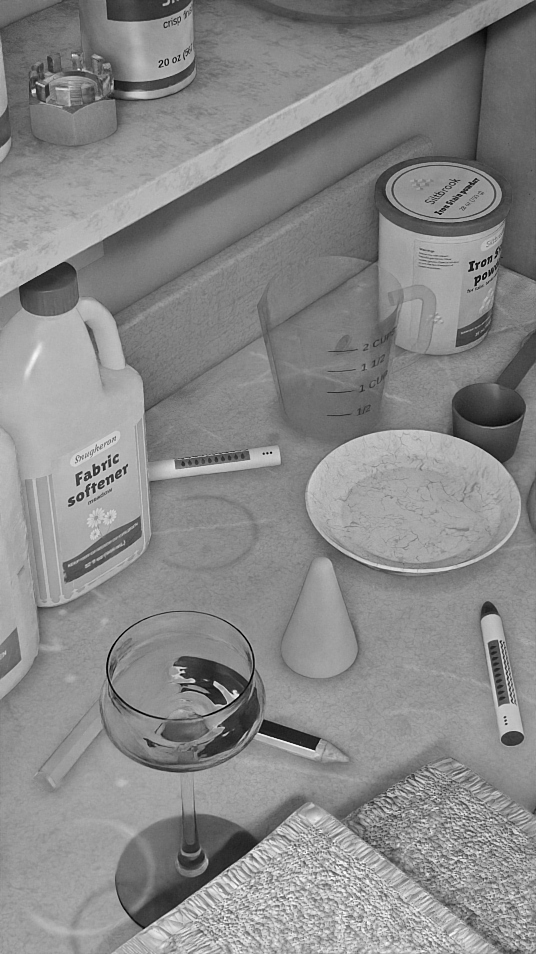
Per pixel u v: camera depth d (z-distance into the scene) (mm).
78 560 1091
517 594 1120
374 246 1408
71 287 986
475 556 1125
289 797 990
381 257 1299
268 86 949
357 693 1053
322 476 1184
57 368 998
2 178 872
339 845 864
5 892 939
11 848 962
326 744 1004
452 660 1074
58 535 1067
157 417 1264
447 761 938
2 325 1131
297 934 822
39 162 884
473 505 1177
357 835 894
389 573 1135
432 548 1144
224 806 985
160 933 825
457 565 1108
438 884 868
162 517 1178
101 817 979
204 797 990
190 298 1244
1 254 817
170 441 1242
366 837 893
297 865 853
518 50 1394
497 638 1069
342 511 1172
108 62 923
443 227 1235
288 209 1324
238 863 855
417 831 895
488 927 848
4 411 1003
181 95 941
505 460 1220
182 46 928
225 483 1206
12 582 1003
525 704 1045
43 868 951
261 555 1149
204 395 1284
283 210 1319
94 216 847
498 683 1041
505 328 1351
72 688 1056
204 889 844
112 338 1048
